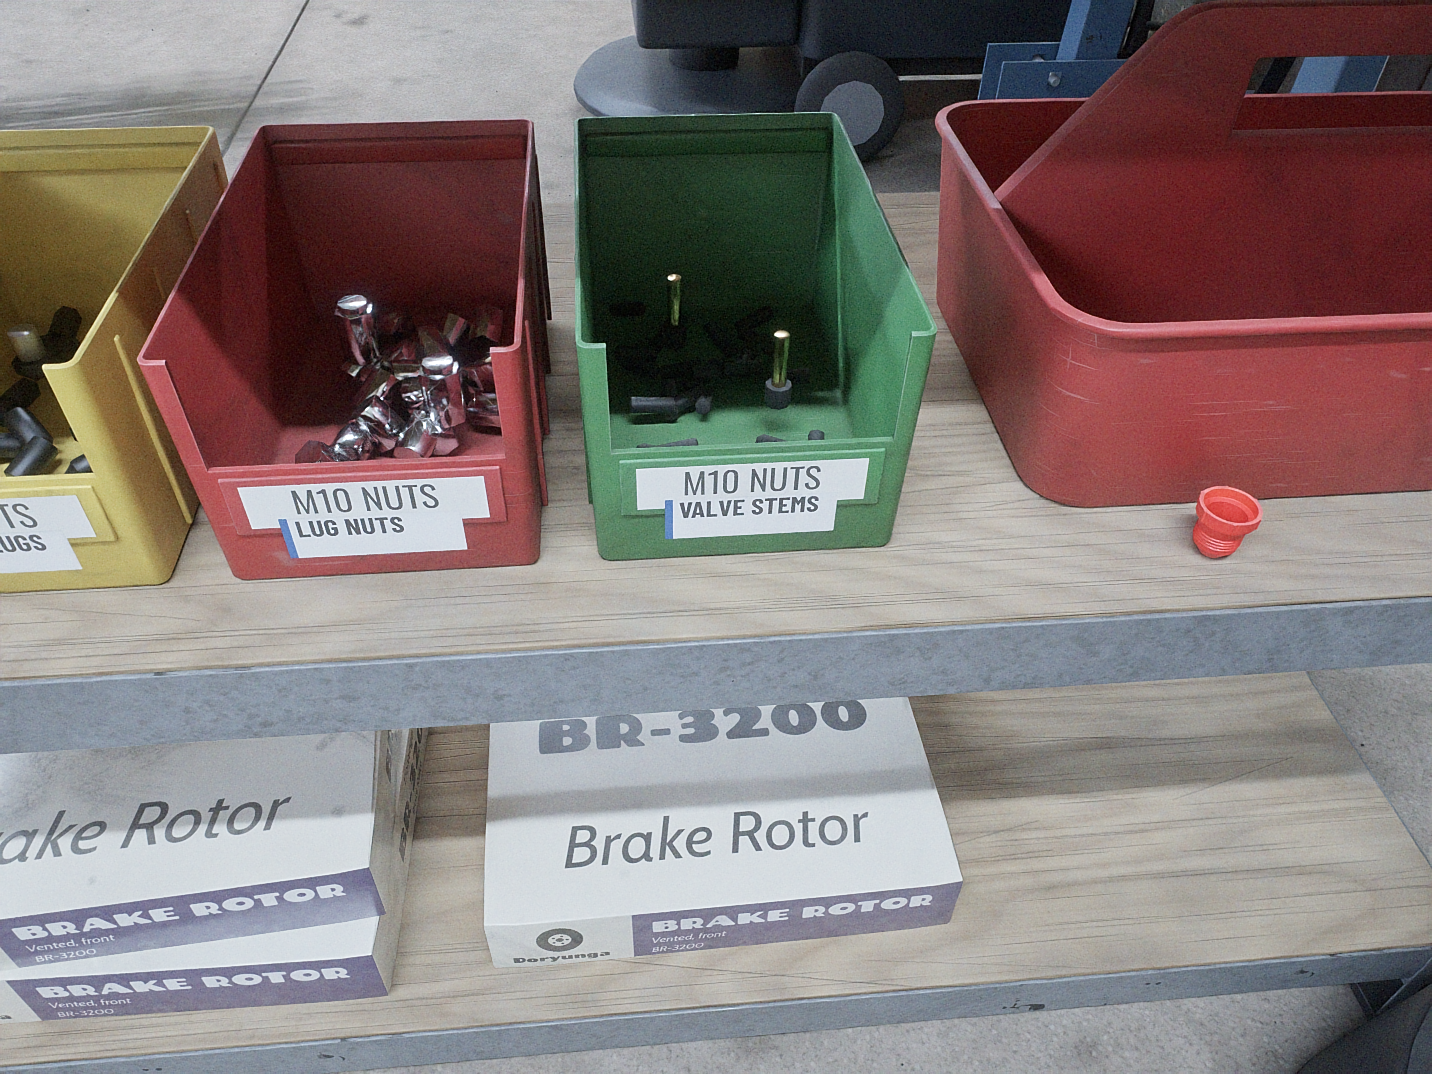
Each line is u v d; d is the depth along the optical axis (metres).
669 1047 0.845
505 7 2.682
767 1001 0.754
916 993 0.760
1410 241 0.592
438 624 0.493
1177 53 0.510
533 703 0.507
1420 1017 0.673
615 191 0.635
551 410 0.615
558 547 0.532
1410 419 0.528
